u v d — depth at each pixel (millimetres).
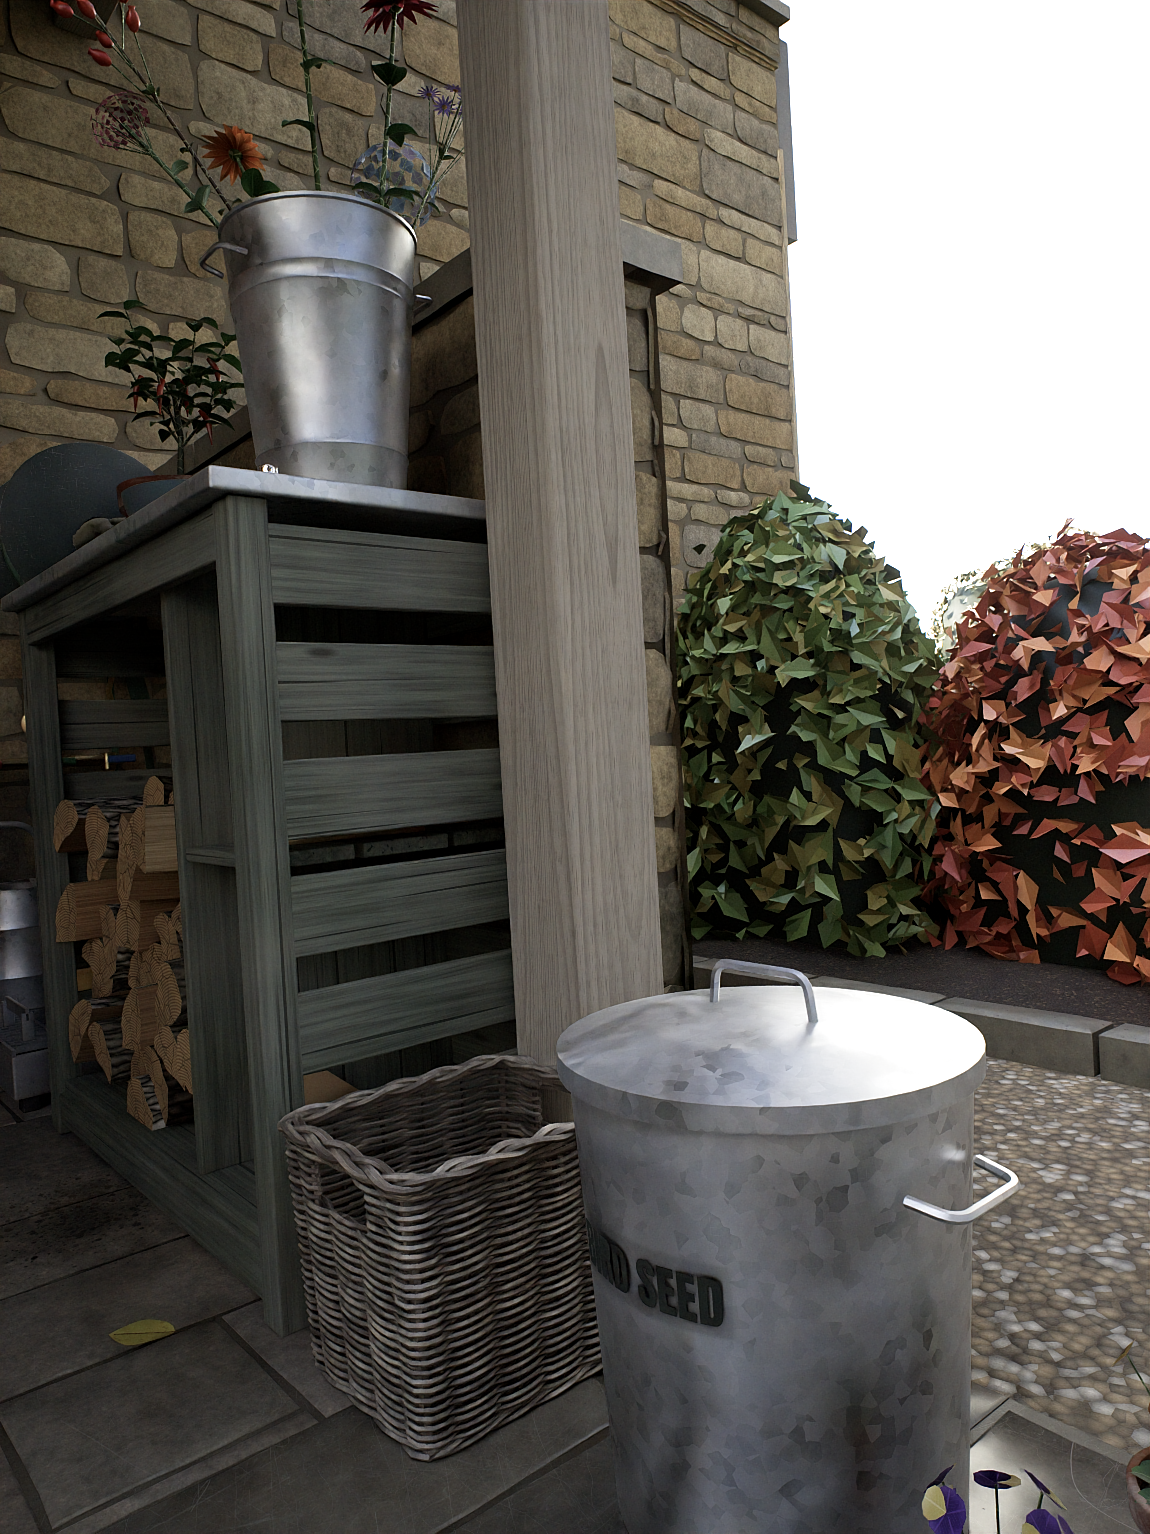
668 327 3806
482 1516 820
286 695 1108
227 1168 1326
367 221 1196
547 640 1168
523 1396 939
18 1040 1926
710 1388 702
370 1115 1094
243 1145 1340
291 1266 1097
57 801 1753
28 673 1730
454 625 1482
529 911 1222
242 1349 1075
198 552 1143
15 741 2392
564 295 1164
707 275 3938
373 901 1169
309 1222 1006
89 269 2522
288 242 1173
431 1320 876
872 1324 686
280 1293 1089
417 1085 1121
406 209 3106
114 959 1654
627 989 1201
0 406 2391
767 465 4153
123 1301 1185
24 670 1747
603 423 1197
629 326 1444
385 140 1206
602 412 1196
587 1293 1096
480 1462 883
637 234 1420
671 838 1477
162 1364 1055
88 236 2517
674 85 3848
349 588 1159
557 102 1163
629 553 1219
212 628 1329
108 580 1387
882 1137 680
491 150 1195
